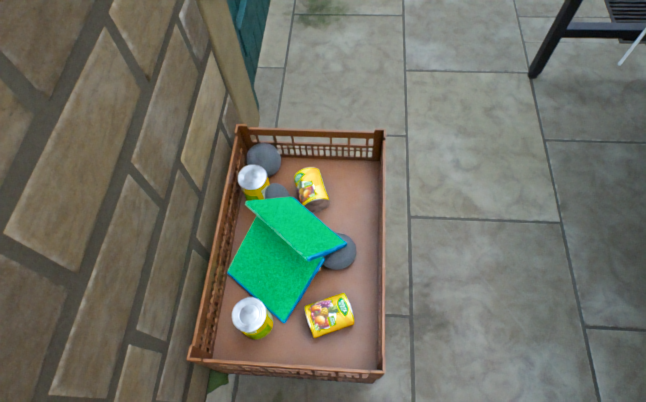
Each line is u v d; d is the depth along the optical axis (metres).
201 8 0.903
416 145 1.400
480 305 1.143
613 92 1.471
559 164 1.342
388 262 1.210
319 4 1.754
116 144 0.612
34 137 0.458
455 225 1.258
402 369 1.074
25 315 0.454
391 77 1.547
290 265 0.949
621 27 1.313
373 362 0.936
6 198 0.424
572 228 1.237
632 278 1.160
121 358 0.652
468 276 1.183
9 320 0.433
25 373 0.457
